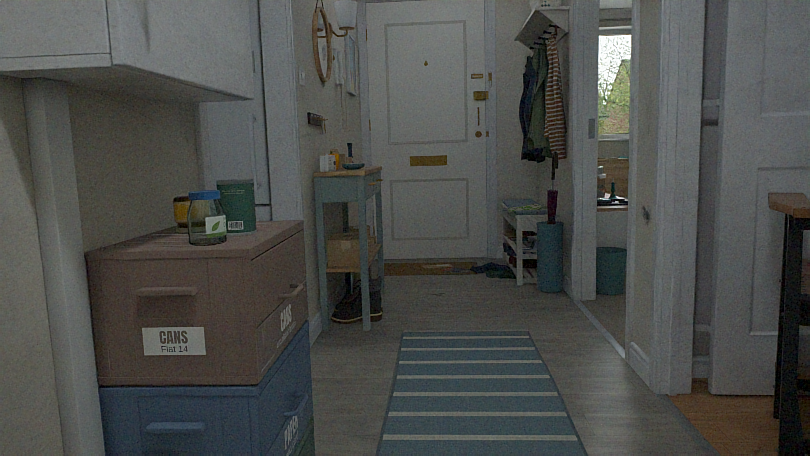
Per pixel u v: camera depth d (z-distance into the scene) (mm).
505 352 2511
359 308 3021
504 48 4456
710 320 2135
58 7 792
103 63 798
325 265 2859
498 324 2920
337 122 3574
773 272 1945
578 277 3310
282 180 2512
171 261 983
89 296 1040
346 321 3009
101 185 1084
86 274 1033
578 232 3276
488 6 4409
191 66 1016
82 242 969
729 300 1969
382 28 4499
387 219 4696
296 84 2506
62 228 919
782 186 1906
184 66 988
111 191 1117
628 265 2315
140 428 1025
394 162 4631
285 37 2431
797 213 1391
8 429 841
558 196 3766
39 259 914
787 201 1549
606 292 3417
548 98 3484
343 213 3568
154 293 969
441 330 2852
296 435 1262
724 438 1734
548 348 2552
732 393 2010
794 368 1456
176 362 1007
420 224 4683
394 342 2696
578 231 3275
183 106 1437
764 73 1869
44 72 832
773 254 1937
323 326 2898
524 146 4285
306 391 1361
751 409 1915
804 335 1962
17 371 861
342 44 3822
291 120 2475
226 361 1002
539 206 3779
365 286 2857
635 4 2165
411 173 4634
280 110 2473
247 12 1320
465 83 4509
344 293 3602
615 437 1760
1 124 841
